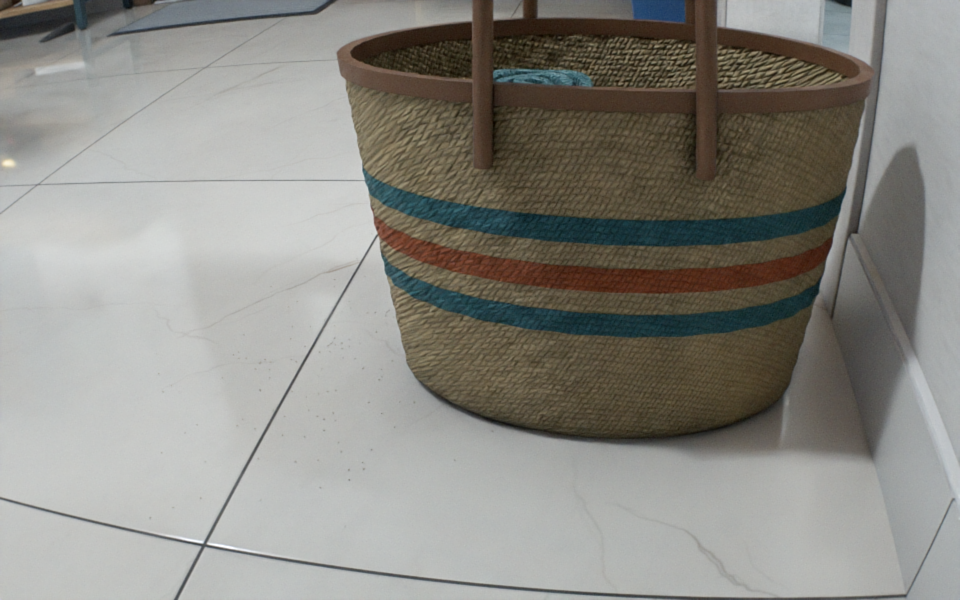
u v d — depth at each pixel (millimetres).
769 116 444
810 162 470
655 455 576
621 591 472
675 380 551
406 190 534
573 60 617
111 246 913
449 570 495
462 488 558
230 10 2163
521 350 560
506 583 483
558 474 566
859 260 623
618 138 455
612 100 441
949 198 447
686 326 525
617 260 501
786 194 477
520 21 604
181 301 794
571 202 485
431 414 630
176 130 1268
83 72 1738
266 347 718
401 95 492
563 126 458
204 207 990
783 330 549
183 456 594
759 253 499
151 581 485
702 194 470
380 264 838
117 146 1230
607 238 493
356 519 536
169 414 638
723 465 561
